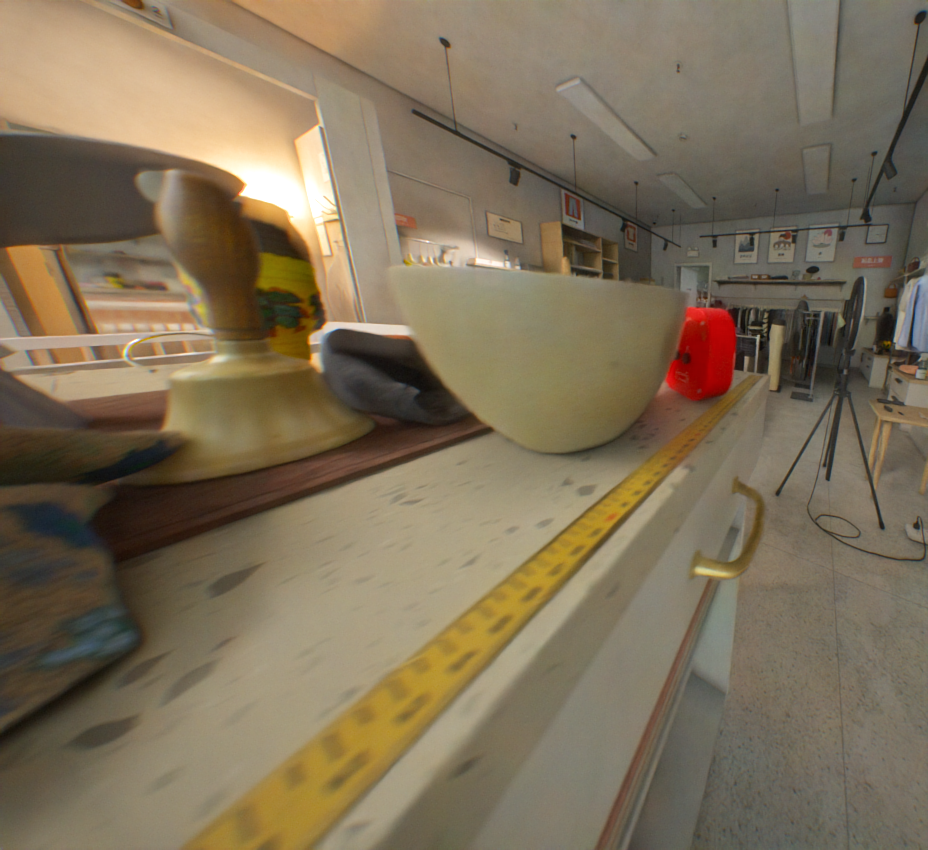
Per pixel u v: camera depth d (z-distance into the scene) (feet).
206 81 5.806
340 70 7.306
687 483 0.552
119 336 3.359
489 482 0.493
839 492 4.897
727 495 0.936
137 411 0.663
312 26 6.402
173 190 0.429
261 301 0.873
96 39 4.922
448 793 0.196
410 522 0.397
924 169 11.002
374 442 0.581
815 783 1.828
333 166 4.965
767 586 3.135
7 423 0.510
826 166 10.947
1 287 3.075
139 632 0.256
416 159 8.827
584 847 0.388
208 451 0.450
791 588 3.127
